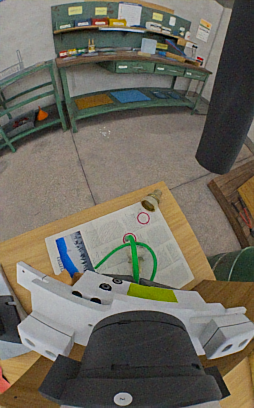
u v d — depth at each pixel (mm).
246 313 85
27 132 1204
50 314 57
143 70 1032
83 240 288
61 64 691
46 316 57
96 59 774
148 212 328
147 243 296
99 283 84
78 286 72
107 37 889
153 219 321
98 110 1369
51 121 1286
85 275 89
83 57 770
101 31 784
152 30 774
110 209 324
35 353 143
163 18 676
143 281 128
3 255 244
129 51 1095
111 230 303
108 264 271
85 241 287
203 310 64
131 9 526
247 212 1044
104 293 72
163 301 61
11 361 100
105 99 1498
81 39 813
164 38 1014
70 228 296
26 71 654
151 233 307
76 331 55
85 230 297
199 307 68
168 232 310
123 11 547
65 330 52
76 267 261
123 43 1025
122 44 1037
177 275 269
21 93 1027
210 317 57
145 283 117
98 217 313
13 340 132
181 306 56
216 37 903
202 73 1169
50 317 57
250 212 1040
